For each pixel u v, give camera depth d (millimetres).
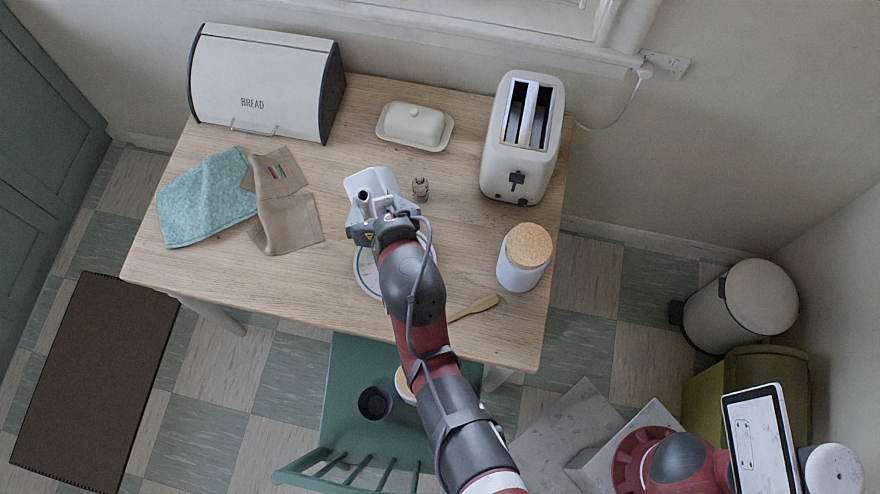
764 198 1629
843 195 1513
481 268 1264
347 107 1430
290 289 1243
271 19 1356
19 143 1690
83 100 1938
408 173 1356
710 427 1578
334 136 1396
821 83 1156
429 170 1360
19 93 1645
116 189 2166
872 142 1281
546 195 1336
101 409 1829
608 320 1975
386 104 1414
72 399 1840
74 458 1765
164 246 1280
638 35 1146
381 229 859
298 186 1339
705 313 1777
